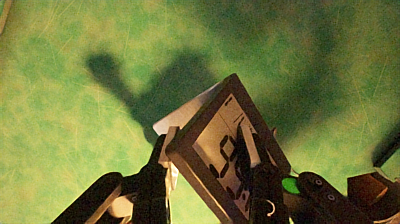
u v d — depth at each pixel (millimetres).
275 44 458
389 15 424
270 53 464
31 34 510
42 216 633
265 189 80
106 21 485
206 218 575
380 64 446
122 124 538
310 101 478
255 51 466
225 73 483
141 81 508
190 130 103
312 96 475
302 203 82
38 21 501
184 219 583
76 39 501
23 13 500
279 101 485
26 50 520
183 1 458
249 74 478
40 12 496
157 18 472
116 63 504
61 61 517
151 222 63
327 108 477
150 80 505
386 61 443
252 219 64
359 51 444
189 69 490
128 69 505
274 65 468
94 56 506
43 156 585
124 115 532
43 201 620
